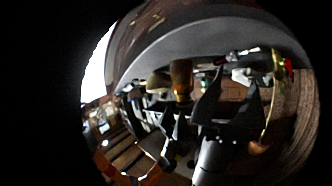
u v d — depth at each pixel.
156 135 0.935
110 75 0.861
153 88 0.204
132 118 1.317
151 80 0.199
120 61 0.172
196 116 0.065
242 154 0.742
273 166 0.398
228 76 0.511
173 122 0.262
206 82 0.423
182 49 0.103
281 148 0.436
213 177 0.072
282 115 0.413
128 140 2.009
